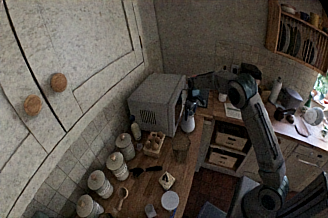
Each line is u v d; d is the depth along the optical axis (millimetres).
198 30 983
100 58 297
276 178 219
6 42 92
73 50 222
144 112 850
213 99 1076
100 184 598
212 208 993
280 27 371
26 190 169
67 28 190
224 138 1087
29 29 120
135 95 869
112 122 846
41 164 201
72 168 603
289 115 598
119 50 353
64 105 231
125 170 714
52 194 496
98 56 289
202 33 982
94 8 227
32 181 182
